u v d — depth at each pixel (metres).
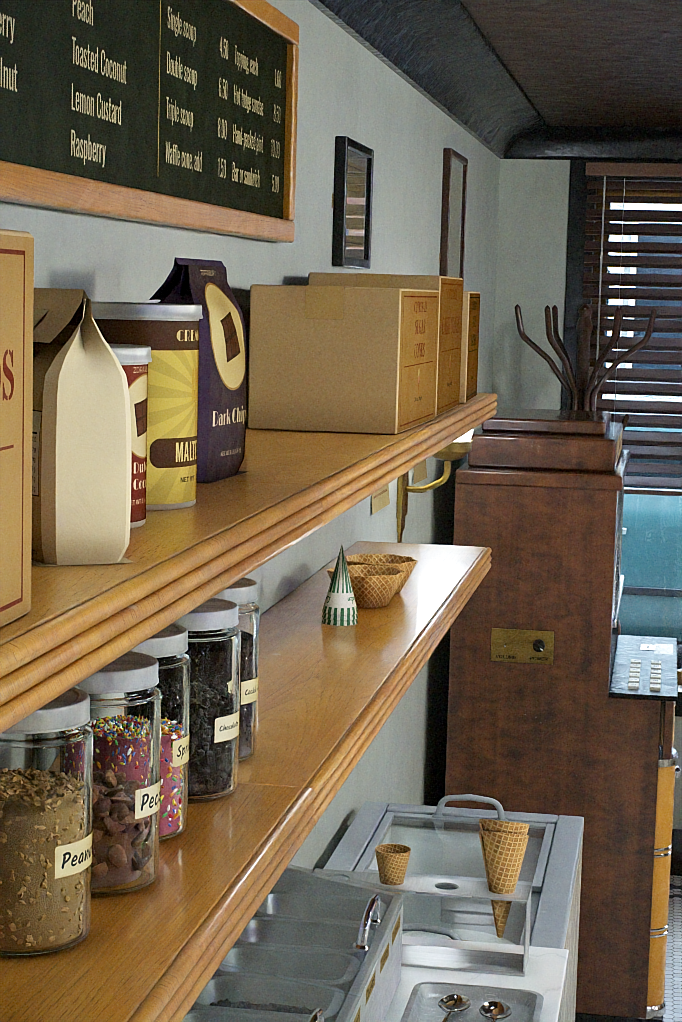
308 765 1.823
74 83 1.699
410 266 4.028
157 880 1.458
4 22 1.517
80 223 1.782
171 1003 1.248
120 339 1.456
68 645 0.996
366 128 3.381
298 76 2.761
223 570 1.338
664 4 3.392
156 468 1.474
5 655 0.898
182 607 1.224
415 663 2.429
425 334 2.514
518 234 5.953
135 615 1.114
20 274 0.956
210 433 1.694
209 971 1.351
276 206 2.581
